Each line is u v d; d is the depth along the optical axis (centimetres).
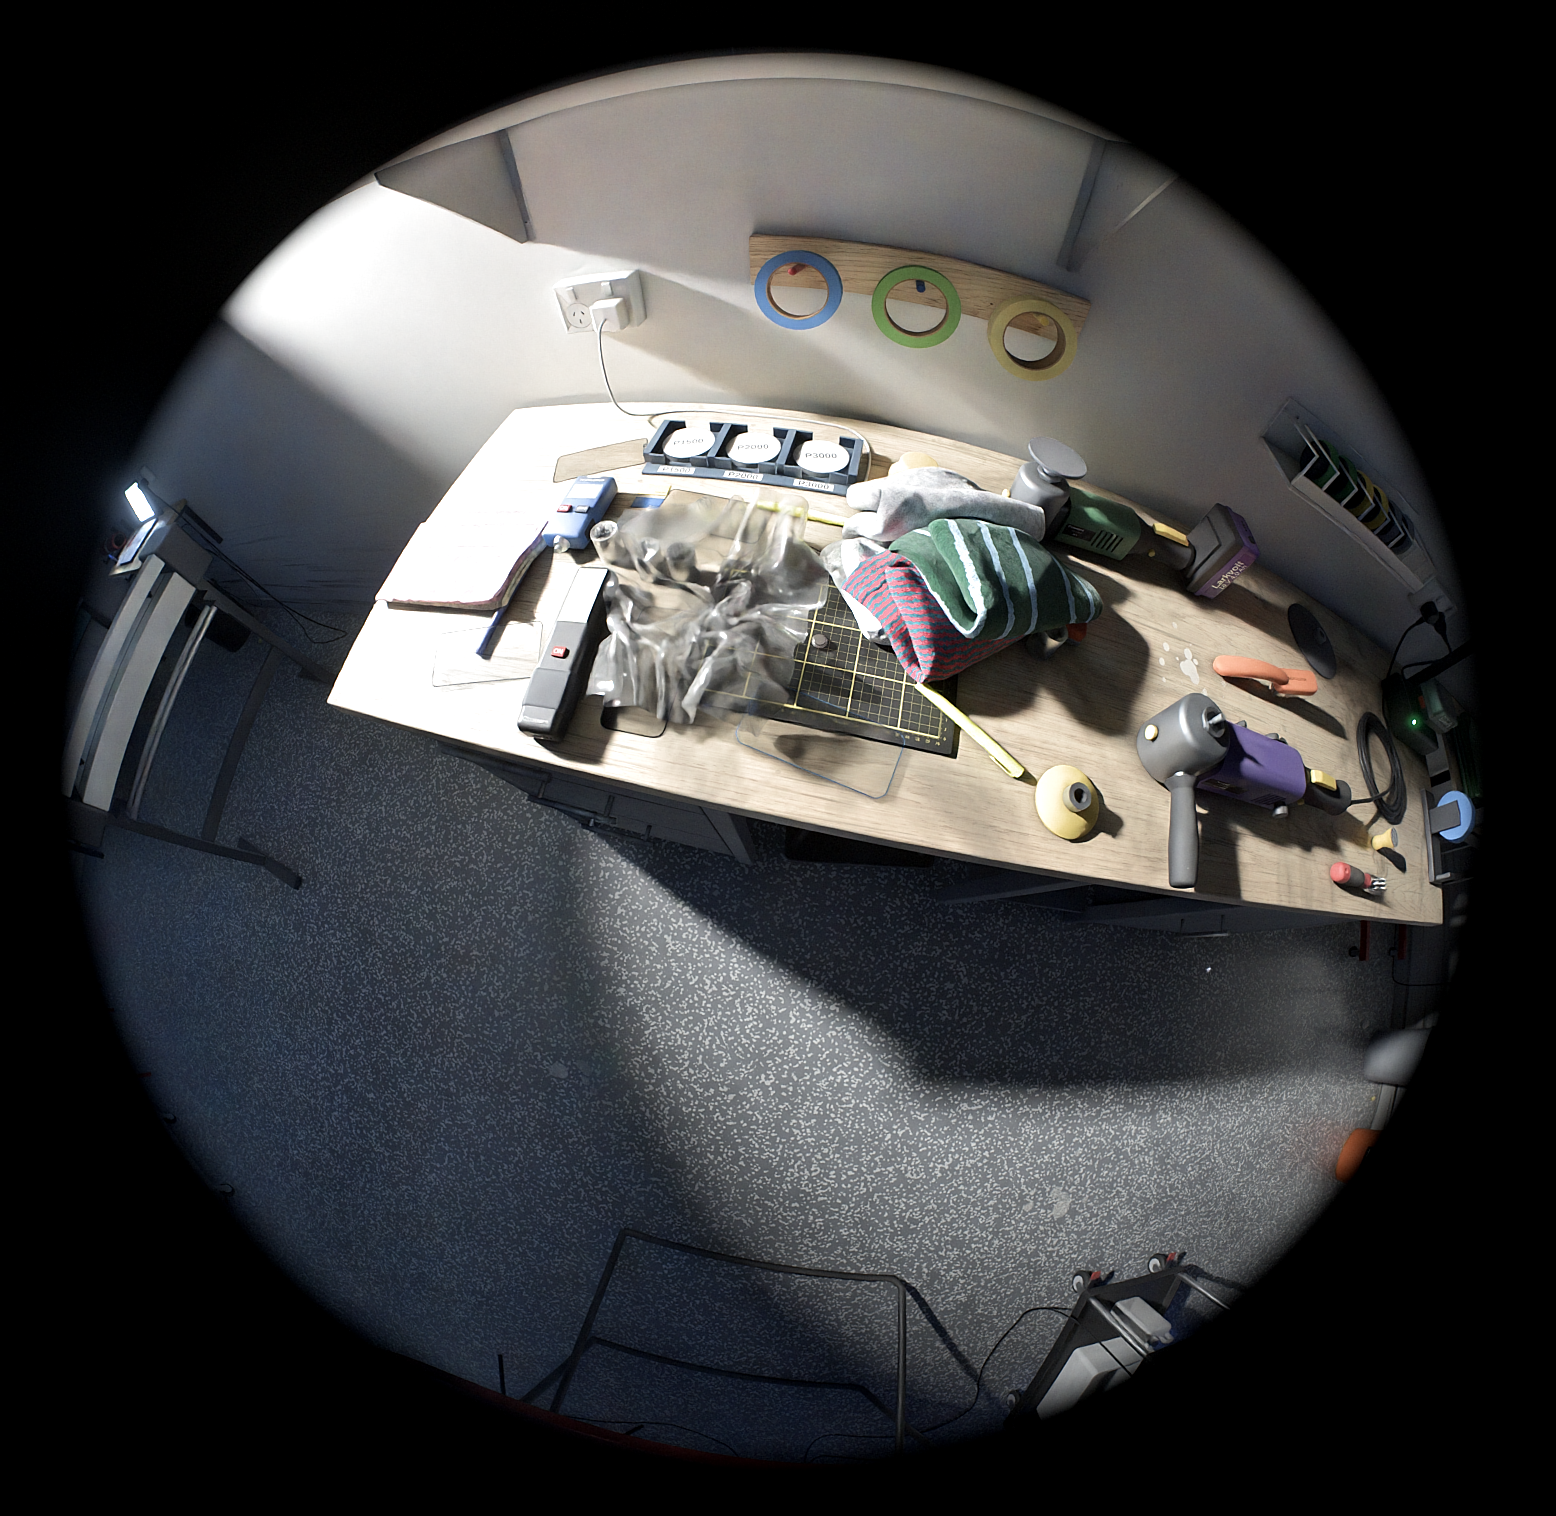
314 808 135.2
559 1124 105.9
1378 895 36.5
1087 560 53.0
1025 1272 85.3
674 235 38.3
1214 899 40.6
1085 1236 87.7
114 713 52.9
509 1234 91.4
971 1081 109.5
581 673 46.2
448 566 51.9
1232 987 111.3
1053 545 53.6
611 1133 105.7
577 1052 113.2
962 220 30.8
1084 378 44.8
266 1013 108.4
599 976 120.3
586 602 47.1
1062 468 42.7
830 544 50.5
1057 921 123.0
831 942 123.3
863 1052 113.6
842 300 45.1
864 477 56.8
